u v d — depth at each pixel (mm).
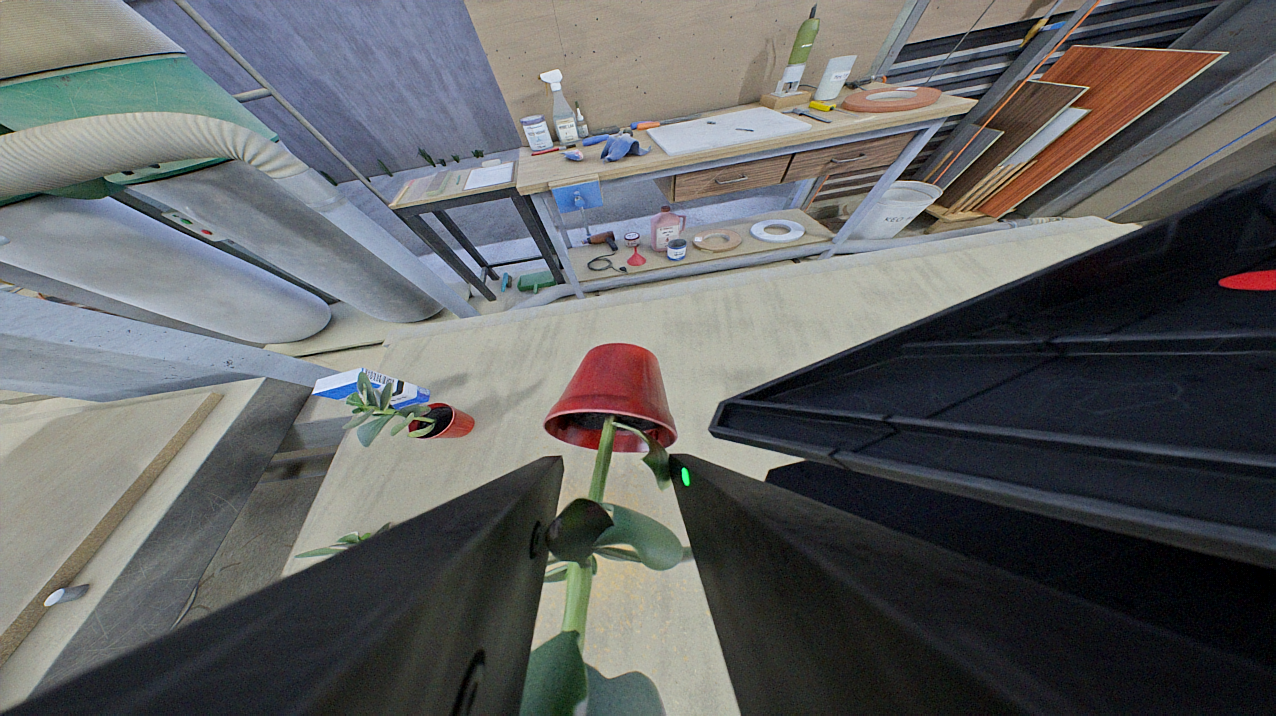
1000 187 1437
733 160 996
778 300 417
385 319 1471
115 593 311
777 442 53
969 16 1053
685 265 1544
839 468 77
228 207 861
